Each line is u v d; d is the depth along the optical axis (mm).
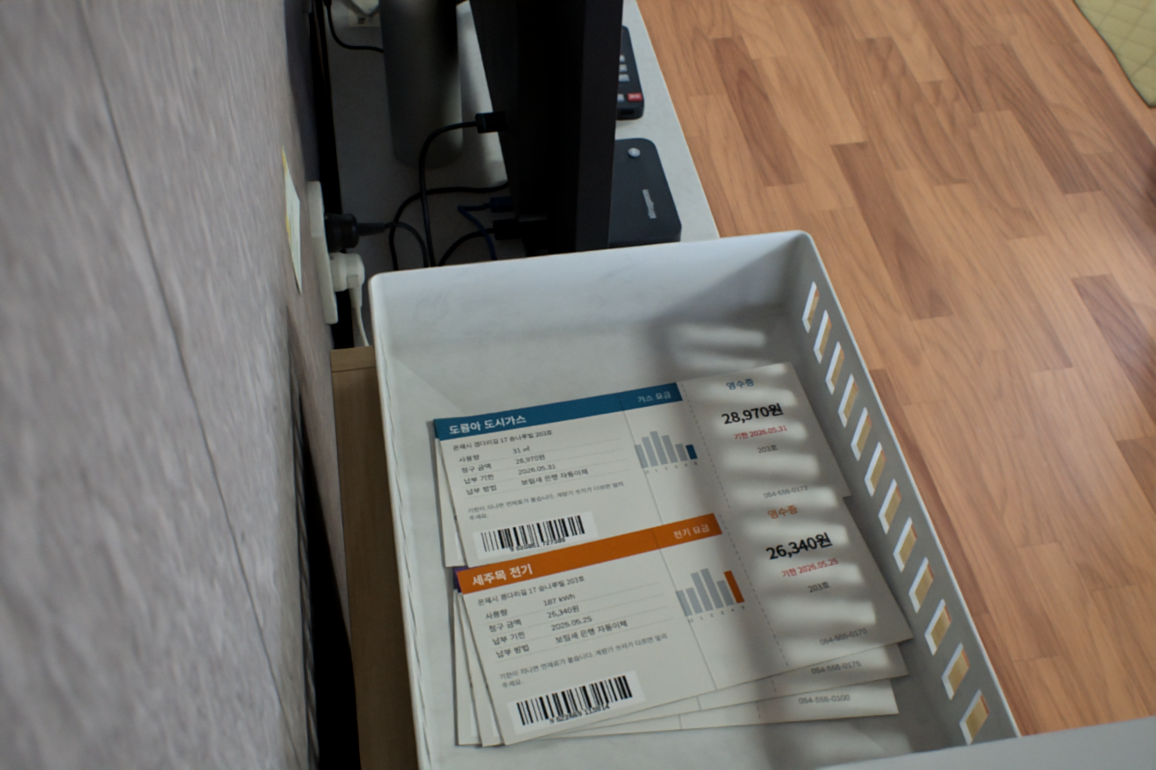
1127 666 1660
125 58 339
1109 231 2177
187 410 373
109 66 316
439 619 690
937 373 1967
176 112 419
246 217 607
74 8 283
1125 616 1706
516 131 1280
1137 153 2307
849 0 2588
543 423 773
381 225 1225
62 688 213
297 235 937
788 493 744
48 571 213
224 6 619
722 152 2283
